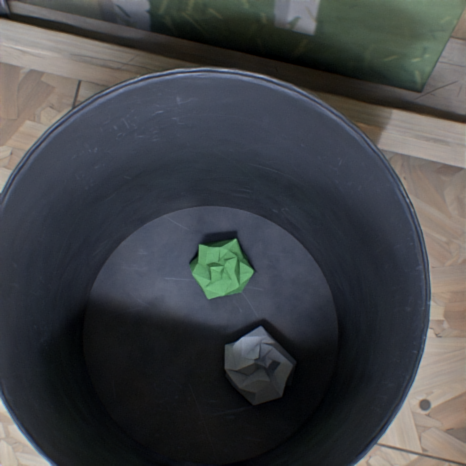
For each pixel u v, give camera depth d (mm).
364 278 900
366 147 752
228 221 1039
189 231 1038
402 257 780
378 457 1019
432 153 991
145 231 1038
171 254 1035
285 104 775
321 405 998
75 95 1058
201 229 1038
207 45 999
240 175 946
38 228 827
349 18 878
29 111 1056
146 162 895
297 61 986
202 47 999
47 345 890
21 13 1003
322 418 948
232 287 1004
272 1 880
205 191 997
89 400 972
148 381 1022
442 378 1027
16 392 752
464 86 995
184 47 999
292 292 1031
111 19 991
